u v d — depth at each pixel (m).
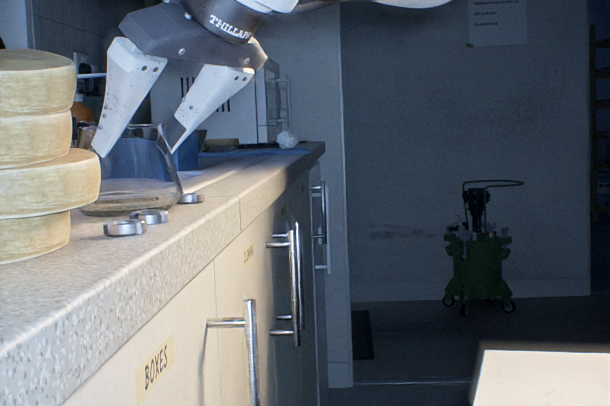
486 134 4.212
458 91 4.201
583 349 3.286
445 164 4.243
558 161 4.197
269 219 1.213
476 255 3.900
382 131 4.251
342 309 2.935
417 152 4.248
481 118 4.206
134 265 0.416
